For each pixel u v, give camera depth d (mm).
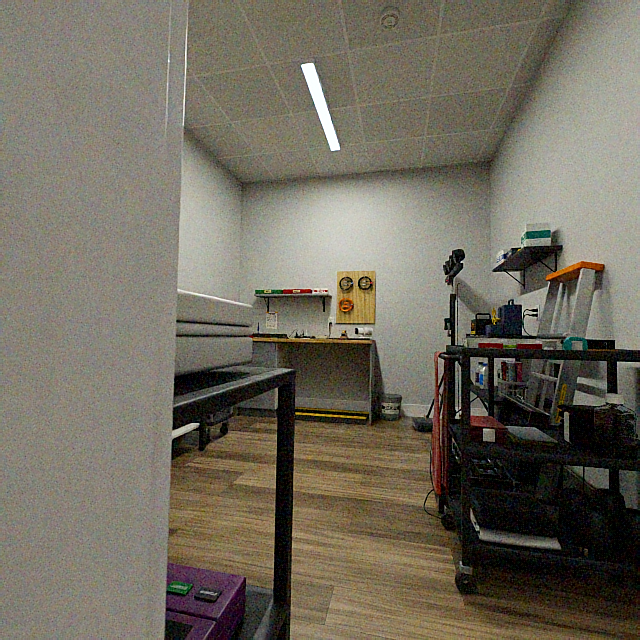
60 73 75
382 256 4269
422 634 1087
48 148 73
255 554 1468
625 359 1182
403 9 2184
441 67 2646
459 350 1355
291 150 3874
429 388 4073
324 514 1807
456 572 1379
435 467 1515
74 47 79
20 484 68
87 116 82
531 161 2772
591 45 1913
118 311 92
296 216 4542
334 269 4395
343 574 1355
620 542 1284
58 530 76
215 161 4051
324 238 4443
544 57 2534
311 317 4431
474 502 1435
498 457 1254
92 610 84
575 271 1885
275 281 4563
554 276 2093
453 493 1708
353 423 3686
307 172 4389
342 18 2254
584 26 1988
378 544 1555
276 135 3589
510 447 1357
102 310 87
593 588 1304
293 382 575
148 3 102
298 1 2145
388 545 1549
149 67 102
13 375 67
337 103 3078
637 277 1528
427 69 2669
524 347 1345
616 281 1676
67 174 77
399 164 4142
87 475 83
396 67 2655
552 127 2395
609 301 1730
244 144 3770
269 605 541
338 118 3290
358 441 3079
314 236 4474
